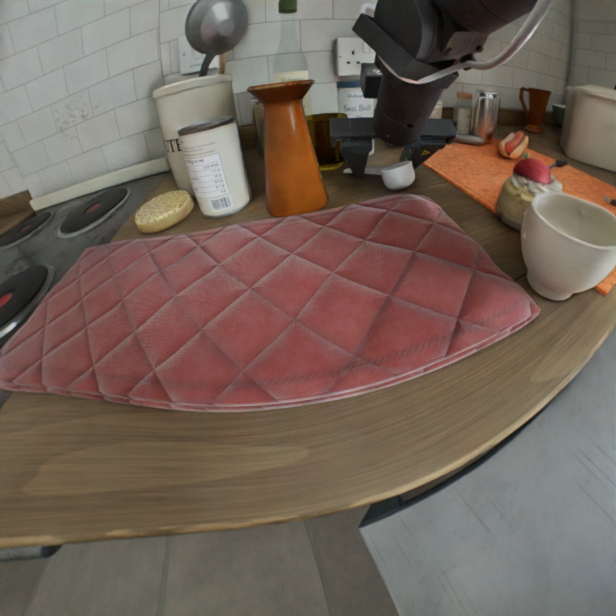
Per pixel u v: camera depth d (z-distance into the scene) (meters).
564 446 0.094
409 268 0.168
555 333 0.131
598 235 0.158
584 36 0.709
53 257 0.137
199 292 0.136
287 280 0.155
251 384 0.089
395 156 0.449
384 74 0.181
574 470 0.073
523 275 0.187
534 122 0.713
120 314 0.099
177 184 0.294
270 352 0.108
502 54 0.094
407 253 0.181
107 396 0.053
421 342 0.119
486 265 0.174
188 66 0.363
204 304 0.127
